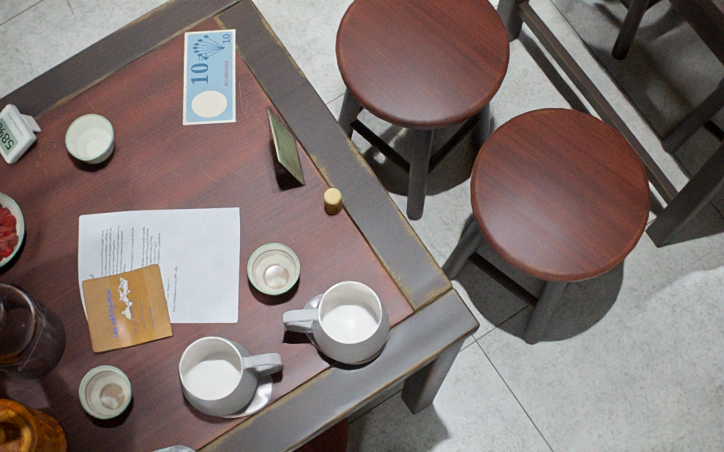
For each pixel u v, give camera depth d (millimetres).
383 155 2045
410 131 2063
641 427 1865
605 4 2170
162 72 1296
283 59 1302
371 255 1216
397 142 2055
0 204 1212
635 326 1931
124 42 1310
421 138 1693
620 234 1520
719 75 2116
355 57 1616
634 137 1873
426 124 1583
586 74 1917
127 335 1175
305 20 2149
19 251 1213
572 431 1862
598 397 1884
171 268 1208
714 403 1880
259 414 1150
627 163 1559
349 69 1609
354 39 1627
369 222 1229
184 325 1185
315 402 1156
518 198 1538
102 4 2162
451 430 1863
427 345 1179
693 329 1929
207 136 1266
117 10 2156
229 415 1143
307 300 1197
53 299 1194
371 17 1641
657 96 2096
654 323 1933
